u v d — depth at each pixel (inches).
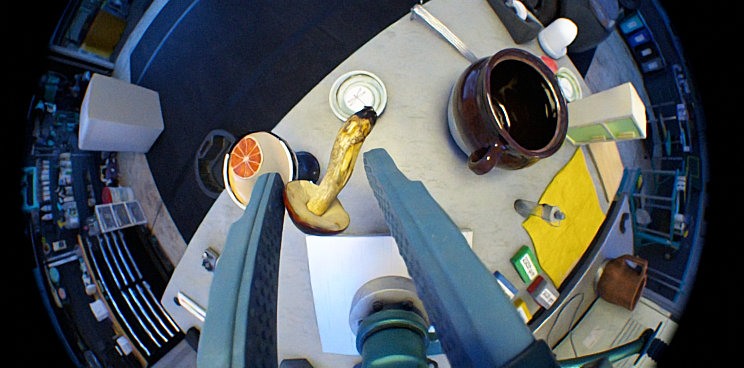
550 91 7.74
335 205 4.22
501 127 7.41
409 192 2.61
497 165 9.37
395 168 3.22
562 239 12.83
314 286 13.65
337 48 47.12
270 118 48.98
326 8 46.58
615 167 11.65
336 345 13.87
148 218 54.43
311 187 4.19
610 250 11.75
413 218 2.21
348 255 13.37
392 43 13.19
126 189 50.96
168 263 52.28
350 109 13.24
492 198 13.33
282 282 14.55
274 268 2.40
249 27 48.10
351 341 13.77
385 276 13.18
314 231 3.29
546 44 11.28
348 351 13.85
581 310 12.28
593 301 12.10
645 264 5.26
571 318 12.41
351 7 46.21
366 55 13.32
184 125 50.89
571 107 10.75
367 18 46.19
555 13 27.16
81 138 18.15
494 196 13.31
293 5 47.02
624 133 6.13
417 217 2.21
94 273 19.01
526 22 10.15
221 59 49.10
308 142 13.85
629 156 41.04
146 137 45.28
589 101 8.61
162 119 50.96
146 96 43.91
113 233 34.42
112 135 30.23
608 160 11.74
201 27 49.09
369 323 9.67
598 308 10.51
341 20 46.61
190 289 15.45
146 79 51.83
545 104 9.00
